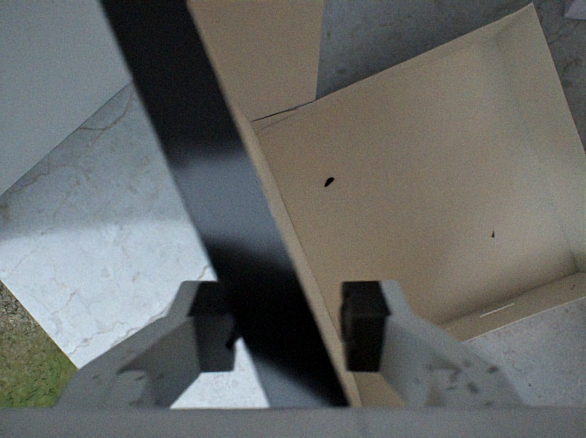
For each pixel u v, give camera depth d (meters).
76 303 0.458
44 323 0.460
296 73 0.271
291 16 0.184
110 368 0.069
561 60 0.430
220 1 0.155
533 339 0.452
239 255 0.081
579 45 0.429
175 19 0.075
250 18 0.175
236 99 0.289
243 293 0.082
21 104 0.348
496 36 0.424
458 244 0.445
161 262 0.453
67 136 0.443
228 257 0.082
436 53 0.390
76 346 0.461
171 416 0.052
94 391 0.064
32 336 1.191
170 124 0.080
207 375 0.461
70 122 0.424
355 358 0.090
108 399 0.062
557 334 0.451
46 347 1.193
